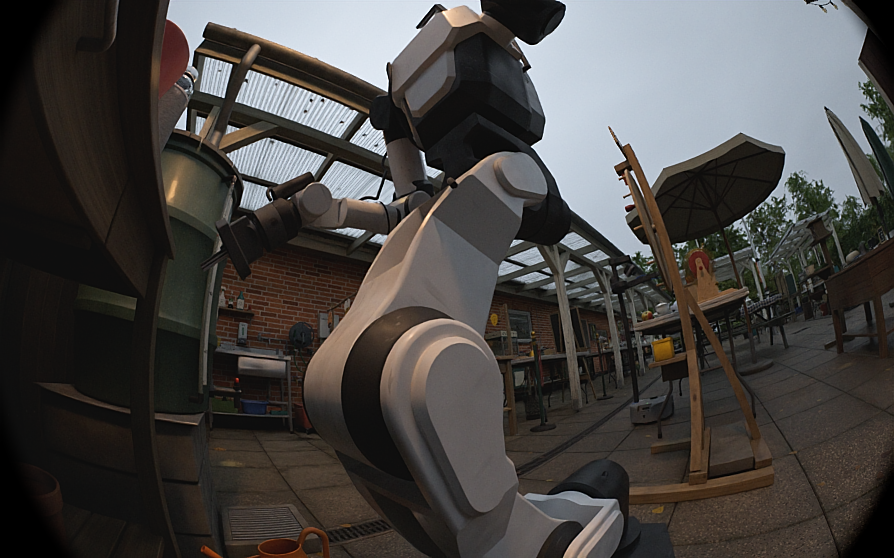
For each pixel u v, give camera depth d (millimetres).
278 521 668
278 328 3447
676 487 660
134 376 289
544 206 512
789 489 290
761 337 4590
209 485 583
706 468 625
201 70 1166
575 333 4392
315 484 1252
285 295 3648
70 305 430
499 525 213
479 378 214
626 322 2244
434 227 305
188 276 612
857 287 588
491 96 445
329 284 4171
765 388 1282
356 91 1697
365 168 2549
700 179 2780
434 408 179
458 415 190
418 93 501
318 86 1560
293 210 530
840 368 649
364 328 221
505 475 199
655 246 1058
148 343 330
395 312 230
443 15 452
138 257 290
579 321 4357
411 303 257
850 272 666
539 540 260
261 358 2777
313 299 3929
